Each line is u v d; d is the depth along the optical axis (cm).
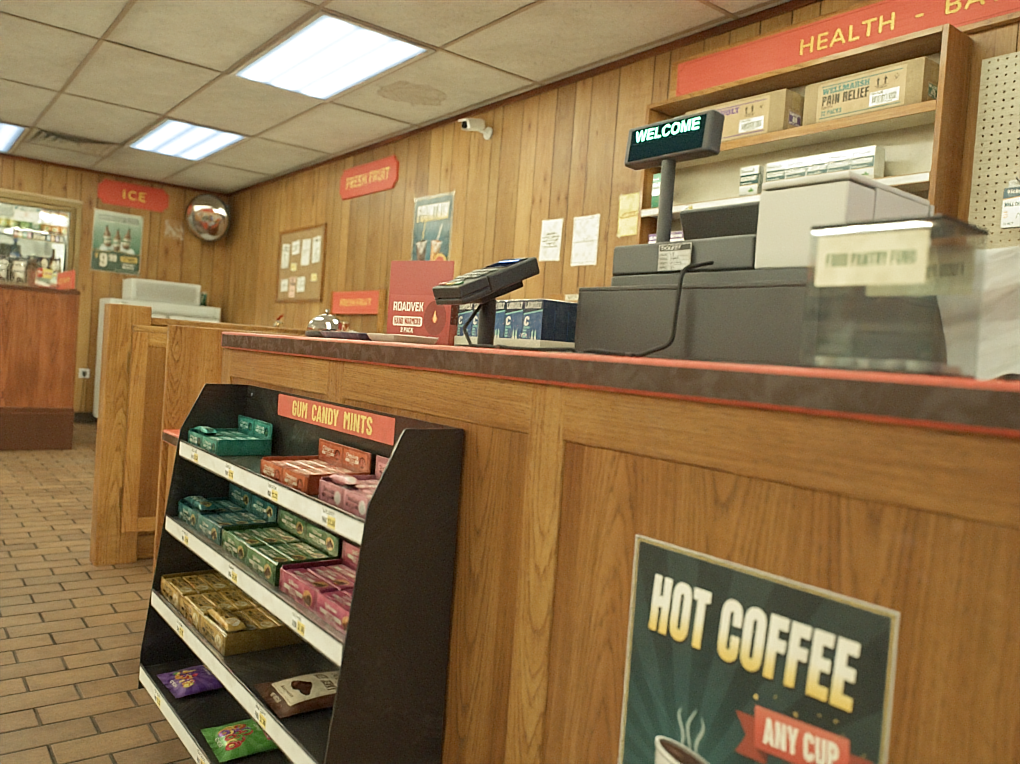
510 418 109.2
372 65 407.4
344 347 145.1
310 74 428.1
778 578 76.4
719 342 102.7
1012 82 242.9
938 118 245.0
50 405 572.3
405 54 388.8
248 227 762.9
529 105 431.3
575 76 400.2
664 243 118.0
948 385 62.6
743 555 79.6
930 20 261.9
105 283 749.1
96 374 739.6
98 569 299.9
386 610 111.4
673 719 85.6
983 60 249.6
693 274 112.8
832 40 289.2
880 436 68.7
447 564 117.3
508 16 337.6
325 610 118.2
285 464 140.1
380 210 558.1
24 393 562.0
